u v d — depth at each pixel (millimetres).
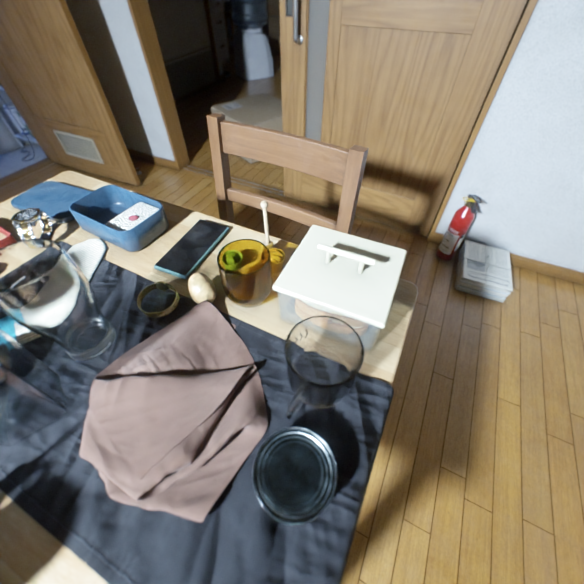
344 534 294
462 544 827
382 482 922
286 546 290
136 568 281
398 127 1375
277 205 825
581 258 1377
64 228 619
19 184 2076
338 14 1199
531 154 1204
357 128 1460
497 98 1138
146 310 478
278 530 298
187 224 624
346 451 342
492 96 1133
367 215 1758
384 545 826
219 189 870
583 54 978
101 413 346
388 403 383
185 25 2928
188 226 620
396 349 431
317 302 389
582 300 1381
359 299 390
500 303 1373
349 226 732
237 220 1792
